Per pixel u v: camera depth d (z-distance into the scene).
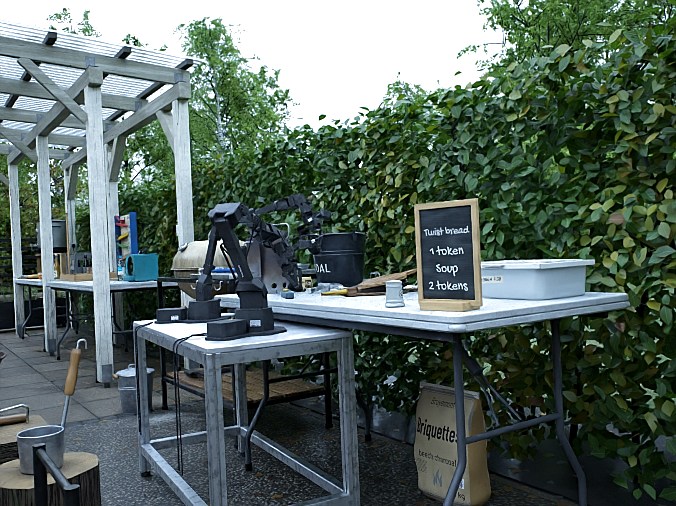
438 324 1.640
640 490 2.106
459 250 1.716
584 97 2.420
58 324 9.495
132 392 3.821
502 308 1.715
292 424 3.443
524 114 2.469
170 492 2.524
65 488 1.012
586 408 2.259
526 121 2.688
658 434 2.018
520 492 2.366
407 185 3.139
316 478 2.256
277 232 2.293
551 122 2.457
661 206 2.014
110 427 3.550
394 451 2.908
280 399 3.181
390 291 1.880
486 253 2.698
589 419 2.373
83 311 8.594
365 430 3.084
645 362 2.156
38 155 6.339
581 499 2.099
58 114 5.487
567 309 1.826
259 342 1.916
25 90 5.355
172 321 2.590
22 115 6.288
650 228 2.034
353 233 2.905
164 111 5.304
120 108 5.784
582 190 2.769
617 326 2.121
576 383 2.551
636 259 2.057
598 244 2.304
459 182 2.749
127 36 26.649
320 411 3.674
